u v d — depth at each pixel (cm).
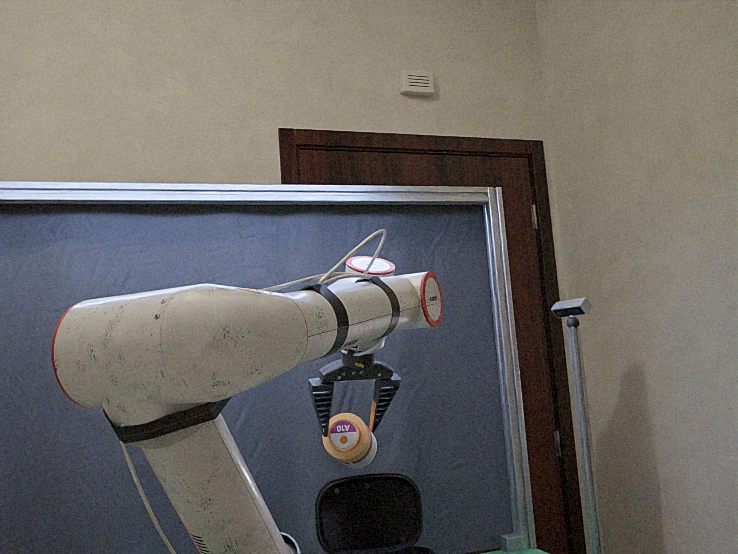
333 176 245.7
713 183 207.3
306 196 174.2
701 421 213.5
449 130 264.1
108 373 70.3
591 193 257.0
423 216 190.3
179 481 77.6
